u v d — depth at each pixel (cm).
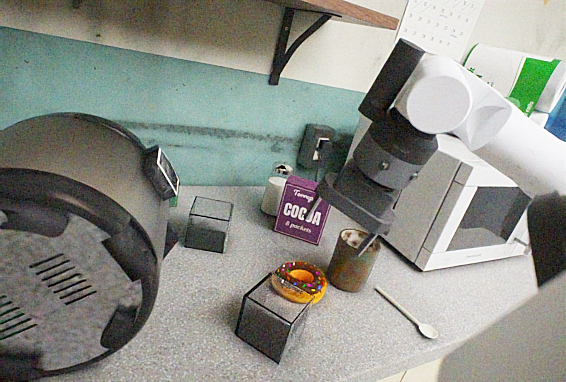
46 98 72.3
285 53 85.5
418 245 81.0
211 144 93.1
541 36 131.1
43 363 39.9
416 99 38.4
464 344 11.6
